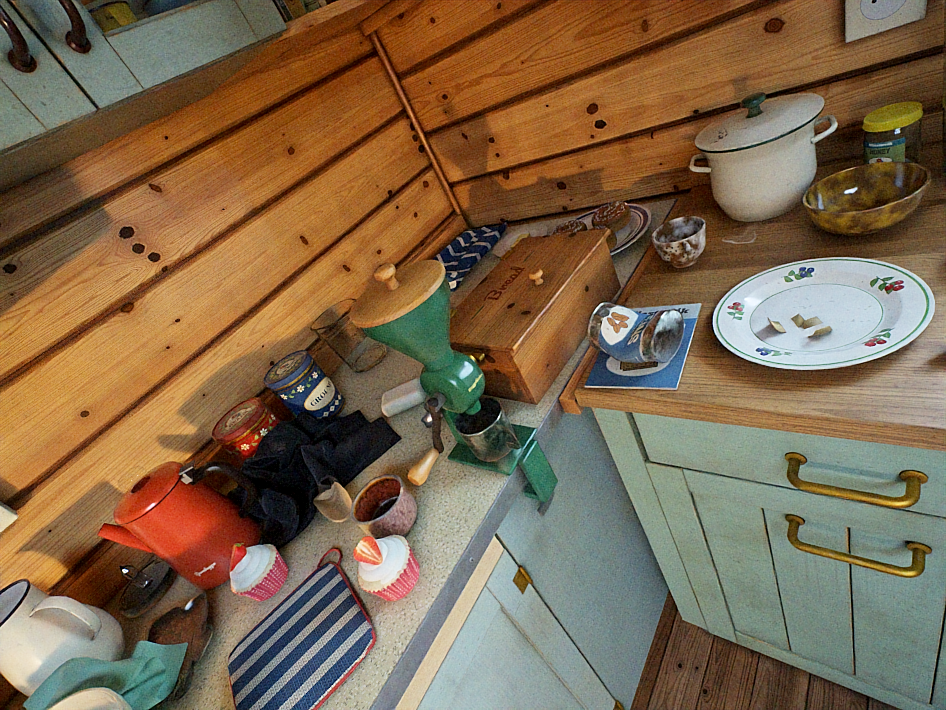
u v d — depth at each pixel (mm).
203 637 644
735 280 700
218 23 620
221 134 924
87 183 768
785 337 573
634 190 1066
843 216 625
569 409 706
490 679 677
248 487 713
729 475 648
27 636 605
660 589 1129
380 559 537
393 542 559
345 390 1002
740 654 1122
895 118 682
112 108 561
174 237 860
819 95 715
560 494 777
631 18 854
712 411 556
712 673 1118
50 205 737
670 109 920
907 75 726
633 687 1037
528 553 717
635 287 796
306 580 636
